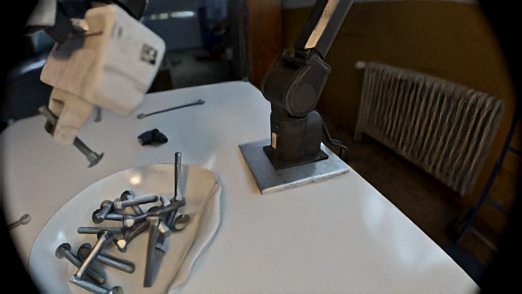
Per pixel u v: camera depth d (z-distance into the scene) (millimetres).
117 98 157
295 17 2975
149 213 267
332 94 2570
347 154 442
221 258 262
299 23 2914
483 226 1190
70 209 294
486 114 1031
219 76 4999
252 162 414
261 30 3289
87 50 170
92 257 230
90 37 182
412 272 227
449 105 1231
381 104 1848
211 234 233
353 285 224
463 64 1187
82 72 162
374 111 1857
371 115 1816
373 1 1713
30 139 603
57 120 202
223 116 647
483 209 1211
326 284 228
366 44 1913
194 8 10540
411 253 248
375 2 1697
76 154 503
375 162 1863
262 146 463
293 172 381
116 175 354
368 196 337
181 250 267
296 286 228
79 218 297
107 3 196
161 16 10285
